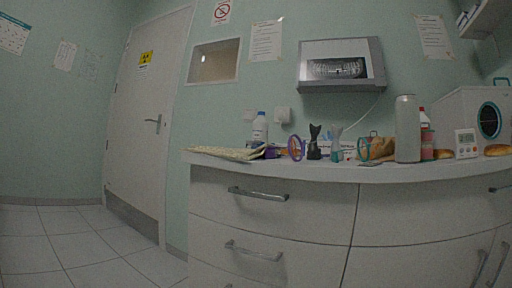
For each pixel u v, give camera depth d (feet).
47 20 3.547
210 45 4.709
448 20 2.534
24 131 3.012
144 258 3.105
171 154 4.262
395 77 2.843
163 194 4.063
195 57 4.839
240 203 1.470
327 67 3.077
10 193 2.125
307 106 3.344
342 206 1.183
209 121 4.045
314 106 3.296
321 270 1.089
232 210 1.479
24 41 2.900
